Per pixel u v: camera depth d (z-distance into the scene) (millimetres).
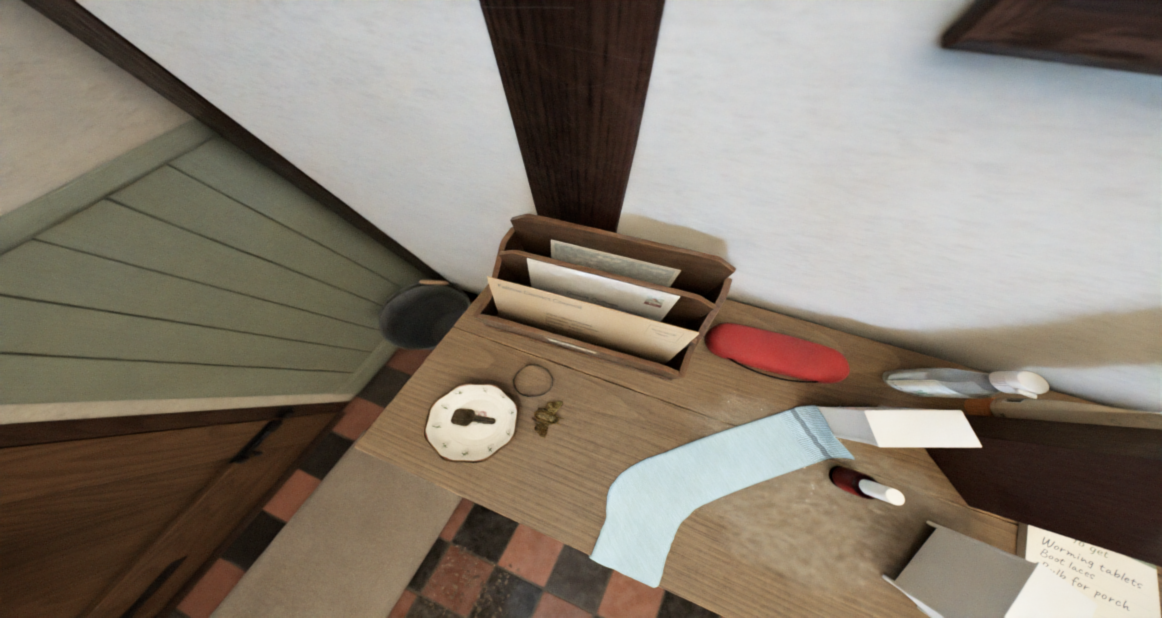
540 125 240
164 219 489
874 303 324
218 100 391
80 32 341
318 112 338
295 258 693
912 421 268
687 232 317
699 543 287
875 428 265
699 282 325
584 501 304
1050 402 283
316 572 862
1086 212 170
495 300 346
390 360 1167
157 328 542
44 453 494
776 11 135
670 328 280
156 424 610
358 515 925
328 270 778
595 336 345
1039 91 131
